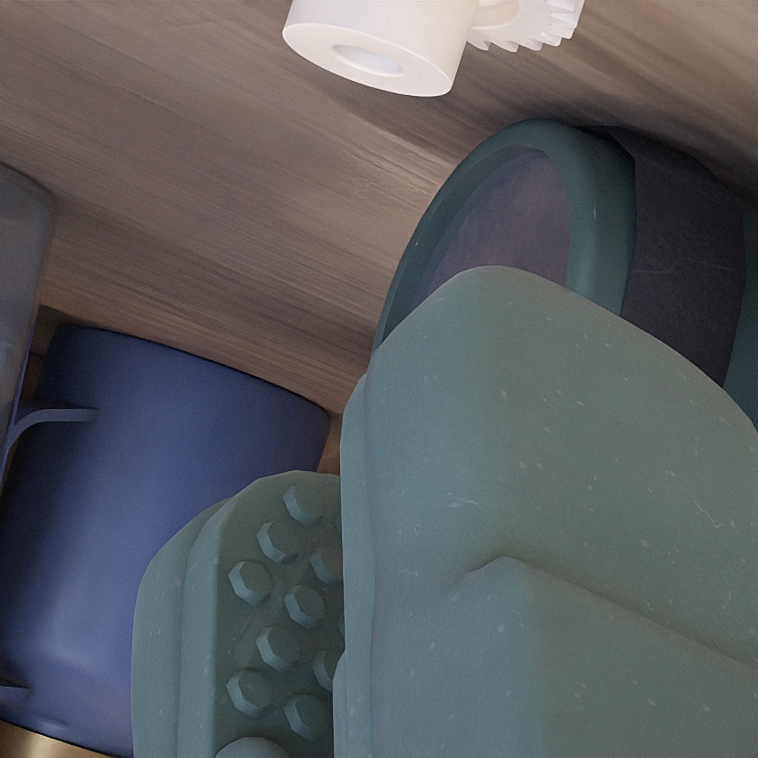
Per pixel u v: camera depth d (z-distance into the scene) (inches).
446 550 4.51
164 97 11.70
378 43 7.06
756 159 9.39
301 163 12.21
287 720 5.20
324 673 5.34
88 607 21.74
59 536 21.94
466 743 4.10
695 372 5.44
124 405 22.01
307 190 12.85
